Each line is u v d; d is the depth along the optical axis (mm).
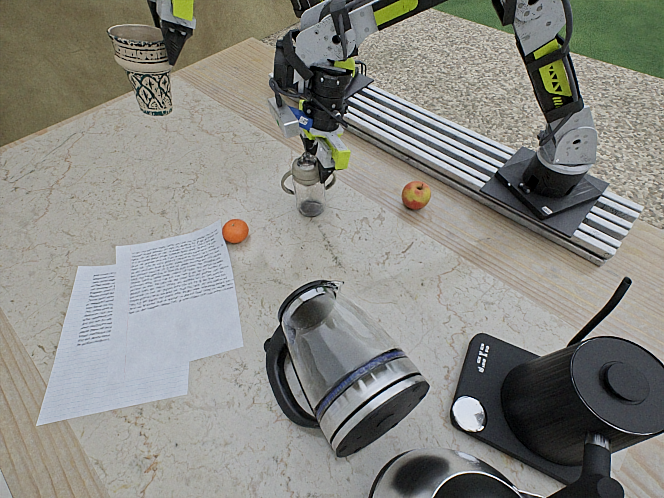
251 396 542
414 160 825
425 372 558
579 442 398
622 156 2058
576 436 394
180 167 850
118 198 793
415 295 637
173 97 1024
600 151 2089
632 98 2379
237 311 625
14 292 659
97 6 2108
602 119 2261
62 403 544
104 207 778
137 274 674
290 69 527
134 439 513
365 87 974
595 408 362
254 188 804
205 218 754
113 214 766
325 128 591
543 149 665
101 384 558
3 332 615
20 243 725
